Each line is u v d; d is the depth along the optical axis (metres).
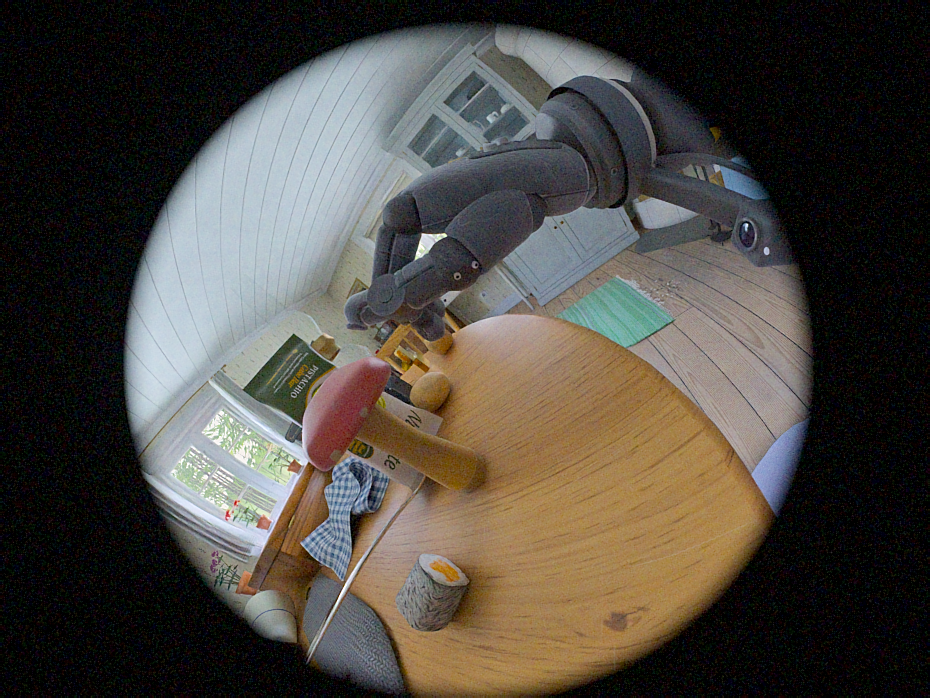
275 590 0.133
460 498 0.115
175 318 0.550
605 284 1.196
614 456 0.067
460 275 0.067
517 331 0.201
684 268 0.723
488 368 0.199
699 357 0.513
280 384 0.136
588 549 0.051
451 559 0.085
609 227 1.170
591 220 1.172
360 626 0.070
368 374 0.076
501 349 0.203
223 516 0.749
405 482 0.156
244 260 0.878
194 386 0.896
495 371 0.185
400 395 0.296
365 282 2.279
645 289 0.896
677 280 0.737
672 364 0.597
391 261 0.076
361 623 0.072
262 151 0.463
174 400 0.717
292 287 1.689
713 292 0.545
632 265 1.078
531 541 0.068
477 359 0.232
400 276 0.069
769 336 0.302
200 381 0.951
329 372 0.161
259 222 0.794
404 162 1.342
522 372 0.153
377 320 0.078
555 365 0.129
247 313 1.233
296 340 0.165
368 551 0.088
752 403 0.300
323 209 1.262
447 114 0.889
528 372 0.147
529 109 0.805
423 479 0.138
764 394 0.275
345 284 2.321
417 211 0.063
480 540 0.084
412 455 0.096
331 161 0.903
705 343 0.512
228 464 0.959
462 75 0.670
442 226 0.067
